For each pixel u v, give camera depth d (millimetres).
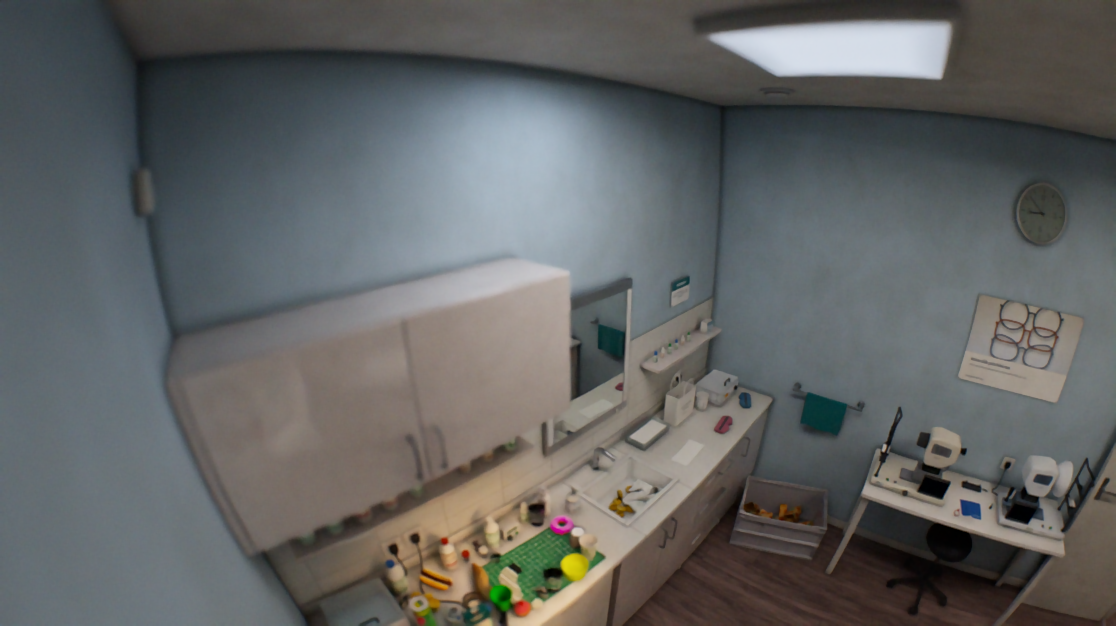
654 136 2084
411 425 1071
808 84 1531
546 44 1170
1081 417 1063
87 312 324
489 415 1256
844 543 1890
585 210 1827
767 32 813
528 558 1554
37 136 210
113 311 426
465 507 1642
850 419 2245
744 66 1351
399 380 1027
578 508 1818
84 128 347
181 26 575
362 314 1031
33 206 208
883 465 1888
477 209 1455
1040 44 453
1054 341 1226
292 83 960
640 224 2122
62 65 249
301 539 1064
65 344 248
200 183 848
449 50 1177
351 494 967
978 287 1578
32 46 170
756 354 2710
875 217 1984
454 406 1160
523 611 1264
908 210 1832
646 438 2303
